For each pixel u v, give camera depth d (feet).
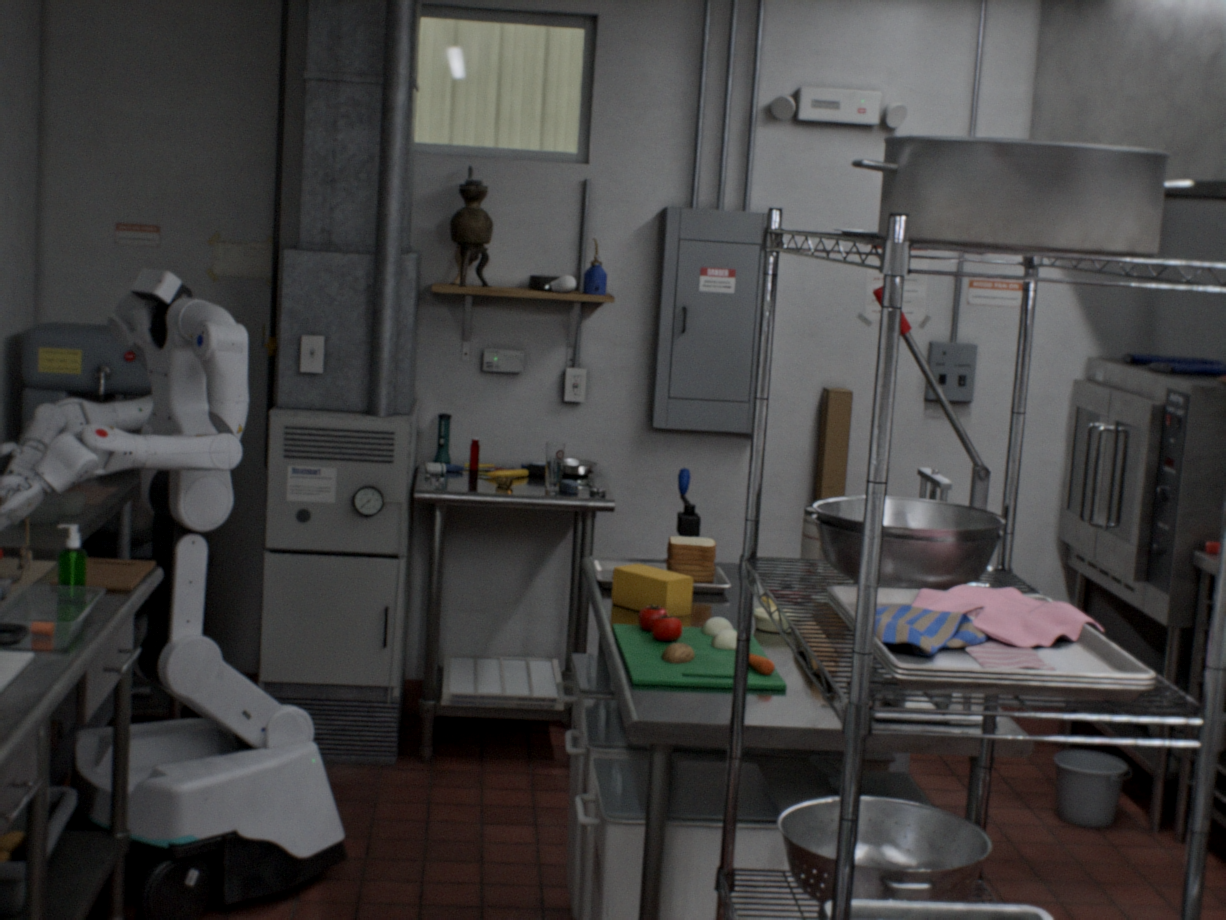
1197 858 7.217
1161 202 7.455
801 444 20.861
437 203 20.175
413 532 20.668
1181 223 20.832
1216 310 21.005
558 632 20.956
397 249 18.408
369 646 18.831
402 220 18.969
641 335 20.549
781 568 9.713
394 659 18.870
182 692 14.811
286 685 18.863
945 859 9.807
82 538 15.244
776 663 12.398
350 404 18.835
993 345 20.867
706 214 20.086
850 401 20.416
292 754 15.284
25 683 10.766
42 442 14.536
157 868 14.363
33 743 10.558
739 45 20.180
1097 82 18.331
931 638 7.806
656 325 20.546
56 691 10.724
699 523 15.656
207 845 14.516
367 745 19.077
